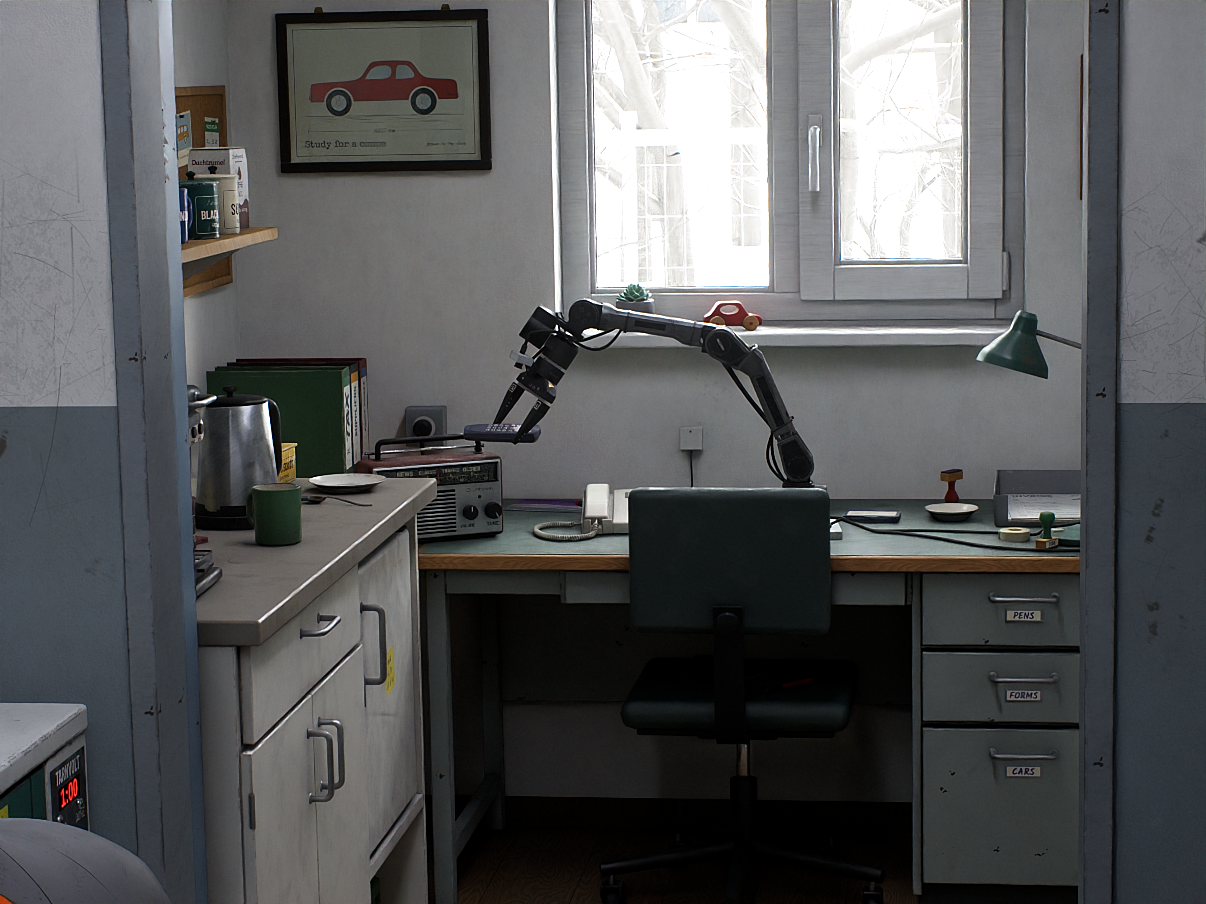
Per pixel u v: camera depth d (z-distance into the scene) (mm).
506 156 5772
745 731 5170
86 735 3058
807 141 5771
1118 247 2832
